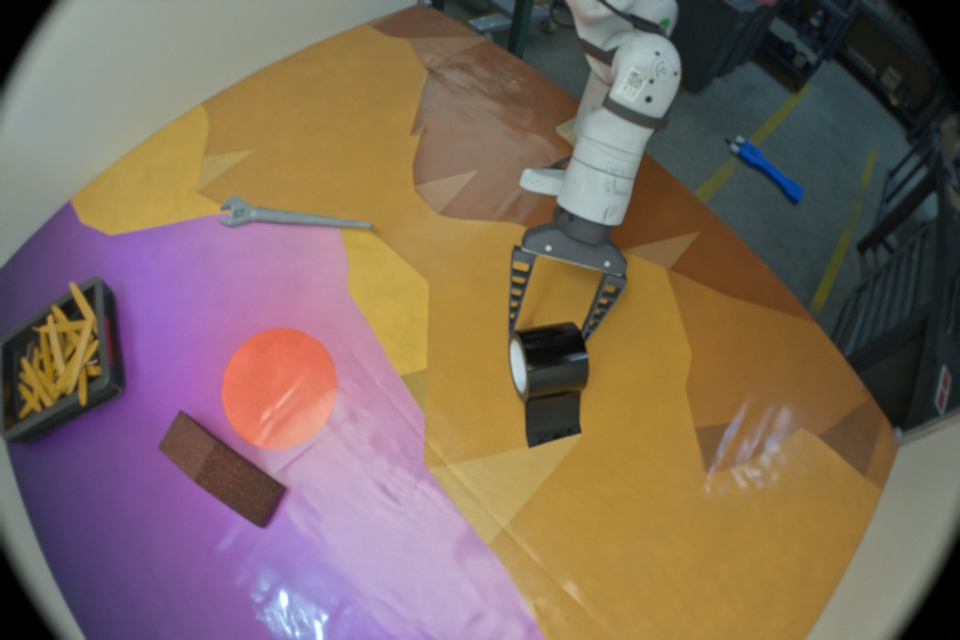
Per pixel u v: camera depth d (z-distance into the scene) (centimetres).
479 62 91.8
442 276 68.5
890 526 49.4
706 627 49.4
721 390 64.8
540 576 52.1
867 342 140.2
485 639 48.1
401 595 49.7
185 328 61.0
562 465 58.5
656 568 53.2
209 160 74.8
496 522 54.7
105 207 68.9
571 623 49.6
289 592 48.0
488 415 60.5
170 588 45.1
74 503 46.8
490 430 59.7
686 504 57.2
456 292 67.6
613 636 48.9
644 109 40.7
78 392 48.9
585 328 57.3
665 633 49.1
